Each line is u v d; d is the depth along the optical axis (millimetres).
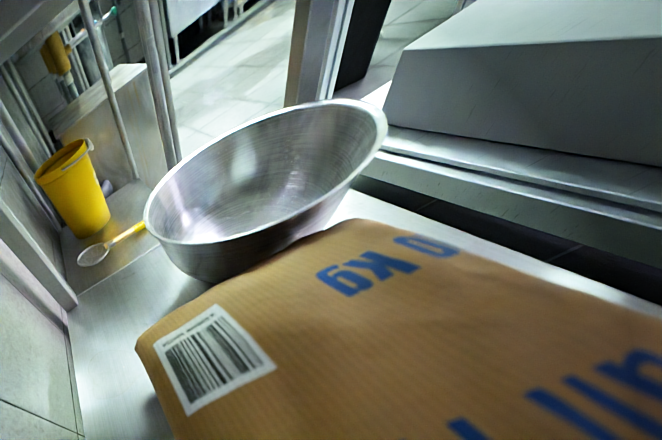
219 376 181
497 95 371
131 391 350
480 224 490
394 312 146
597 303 119
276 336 170
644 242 286
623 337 102
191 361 202
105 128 814
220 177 377
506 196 365
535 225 353
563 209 326
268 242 245
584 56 301
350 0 446
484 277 137
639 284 360
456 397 114
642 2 289
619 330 104
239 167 367
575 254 407
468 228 496
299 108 298
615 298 197
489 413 107
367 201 340
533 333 113
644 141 291
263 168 358
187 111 1481
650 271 362
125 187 894
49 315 506
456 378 117
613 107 299
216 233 411
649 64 272
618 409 93
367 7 764
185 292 401
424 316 137
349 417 128
